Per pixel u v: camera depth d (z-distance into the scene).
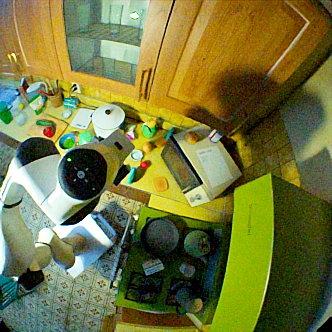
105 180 0.178
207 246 0.759
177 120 1.168
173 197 1.016
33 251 0.207
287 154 0.614
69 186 0.155
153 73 0.513
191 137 0.877
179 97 0.598
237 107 0.557
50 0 0.216
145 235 0.843
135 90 0.608
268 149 0.779
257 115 0.887
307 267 0.164
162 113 1.139
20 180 0.166
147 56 0.452
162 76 0.518
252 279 0.173
